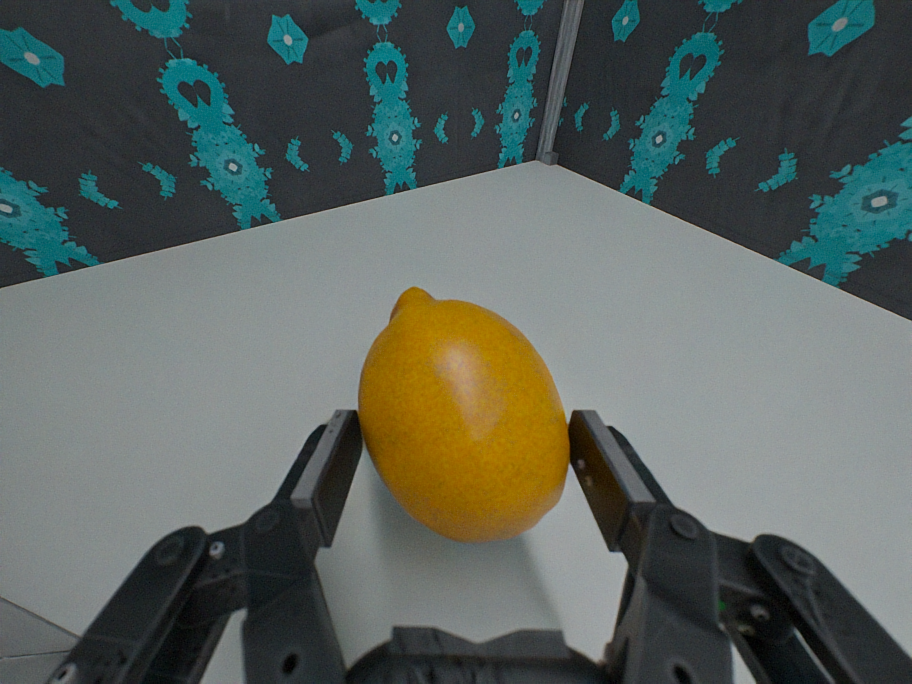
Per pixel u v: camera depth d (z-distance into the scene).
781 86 0.293
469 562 0.166
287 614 0.052
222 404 0.237
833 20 0.256
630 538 0.077
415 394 0.088
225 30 0.304
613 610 0.151
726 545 0.069
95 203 0.341
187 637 0.068
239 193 0.397
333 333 0.285
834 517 0.175
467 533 0.094
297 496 0.078
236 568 0.067
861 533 0.169
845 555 0.163
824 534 0.169
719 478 0.190
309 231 0.417
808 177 0.298
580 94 0.472
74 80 0.282
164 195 0.364
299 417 0.228
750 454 0.200
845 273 0.299
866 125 0.259
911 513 0.175
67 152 0.308
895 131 0.249
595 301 0.304
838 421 0.213
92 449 0.215
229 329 0.293
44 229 0.336
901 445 0.201
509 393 0.089
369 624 0.150
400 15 0.357
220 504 0.189
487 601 0.155
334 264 0.362
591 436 0.095
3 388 0.254
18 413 0.237
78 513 0.188
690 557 0.063
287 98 0.358
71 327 0.301
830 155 0.282
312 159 0.410
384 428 0.093
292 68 0.344
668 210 0.420
